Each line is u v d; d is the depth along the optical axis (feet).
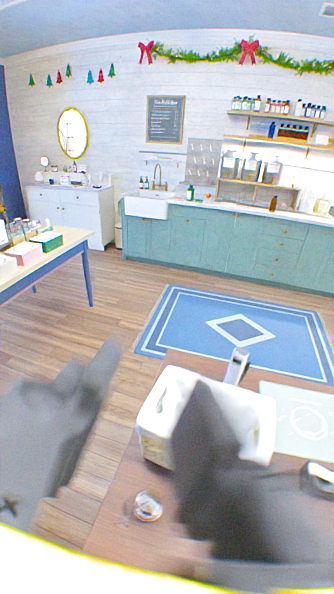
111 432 4.713
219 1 5.348
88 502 3.654
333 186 8.908
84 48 8.629
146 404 1.478
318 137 7.910
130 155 10.597
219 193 10.339
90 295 7.919
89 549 1.166
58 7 5.504
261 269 9.625
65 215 11.469
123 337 7.046
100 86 9.350
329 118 7.849
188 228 9.616
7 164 11.800
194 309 8.379
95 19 6.584
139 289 9.288
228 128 9.014
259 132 8.786
